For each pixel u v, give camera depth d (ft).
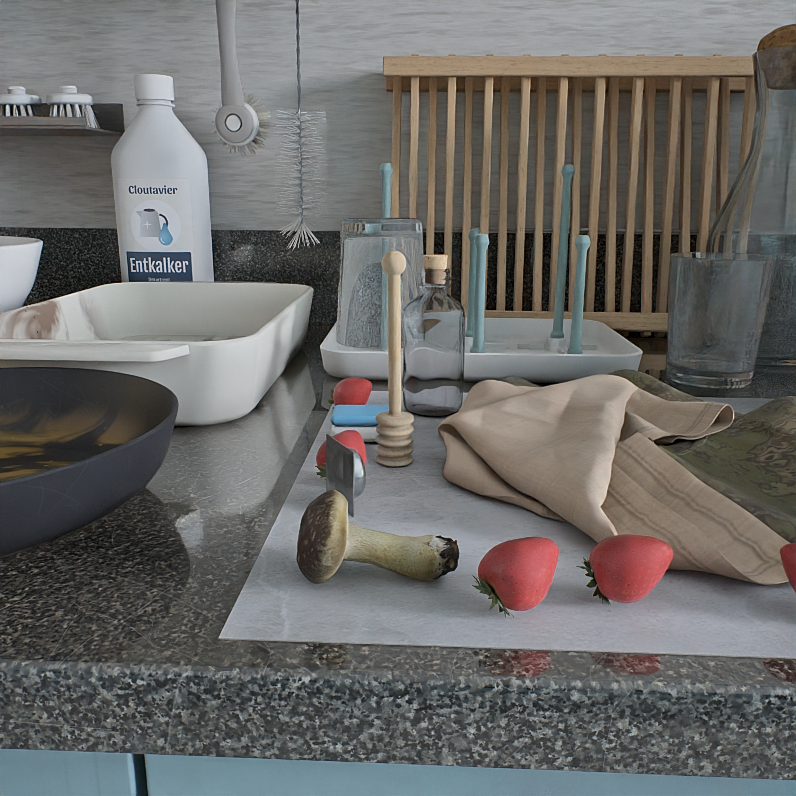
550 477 1.060
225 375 1.466
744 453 1.236
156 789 0.858
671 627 0.817
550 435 1.201
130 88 2.589
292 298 2.341
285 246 2.640
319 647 0.779
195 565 0.948
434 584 0.903
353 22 2.503
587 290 2.473
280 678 0.737
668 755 0.738
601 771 0.747
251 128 2.399
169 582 0.906
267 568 0.938
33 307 1.862
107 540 1.014
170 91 2.394
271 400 1.704
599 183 2.421
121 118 2.610
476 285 1.938
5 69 2.591
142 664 0.749
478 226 2.656
